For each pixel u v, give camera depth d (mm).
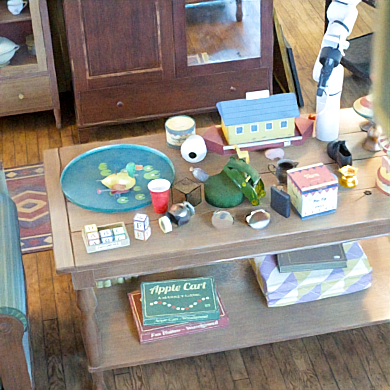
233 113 3755
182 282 3922
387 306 3880
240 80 5342
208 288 3884
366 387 3792
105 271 3406
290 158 3781
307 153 3804
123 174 3586
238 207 3534
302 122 3901
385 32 327
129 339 3795
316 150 3819
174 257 3428
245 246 3460
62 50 5669
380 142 3484
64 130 5497
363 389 3784
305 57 6095
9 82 5273
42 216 4821
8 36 5500
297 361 3930
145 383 3869
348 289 3931
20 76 5265
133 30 5026
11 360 3375
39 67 5257
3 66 5347
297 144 3850
